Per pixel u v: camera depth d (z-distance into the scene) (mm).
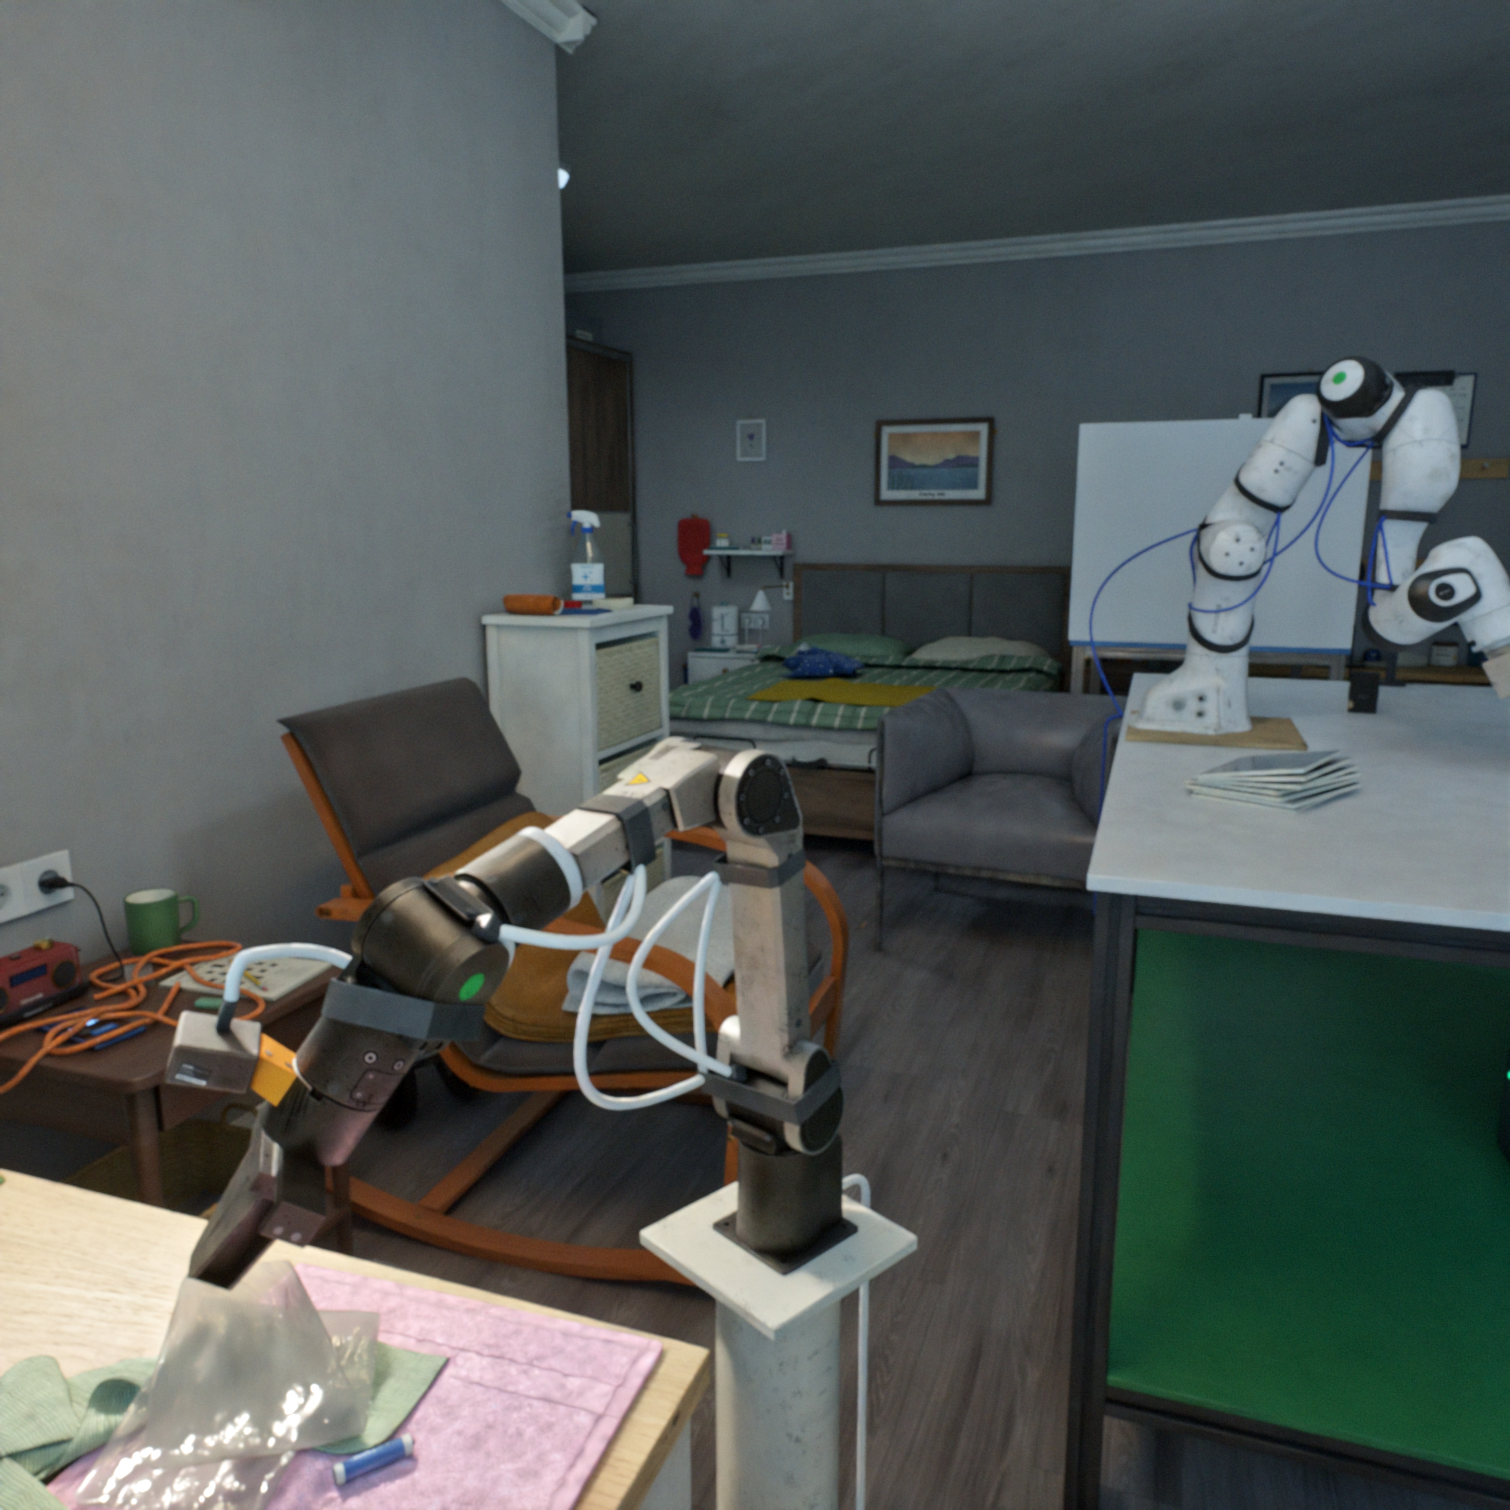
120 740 2030
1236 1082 2216
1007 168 4584
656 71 3598
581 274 6506
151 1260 856
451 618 2907
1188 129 4141
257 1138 671
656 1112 2568
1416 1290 1625
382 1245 2102
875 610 6297
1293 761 1701
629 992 899
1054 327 5793
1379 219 5211
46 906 1910
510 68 2993
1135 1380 1452
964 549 6143
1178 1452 1642
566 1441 682
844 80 3670
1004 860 3308
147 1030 1705
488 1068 2096
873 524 6285
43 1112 1659
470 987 660
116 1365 747
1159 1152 1971
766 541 6436
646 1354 752
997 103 3874
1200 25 3278
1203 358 5591
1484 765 1937
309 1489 650
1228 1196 1844
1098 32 3320
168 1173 2027
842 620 6363
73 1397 721
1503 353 5183
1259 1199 1837
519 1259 2037
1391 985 2680
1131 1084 2206
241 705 2282
